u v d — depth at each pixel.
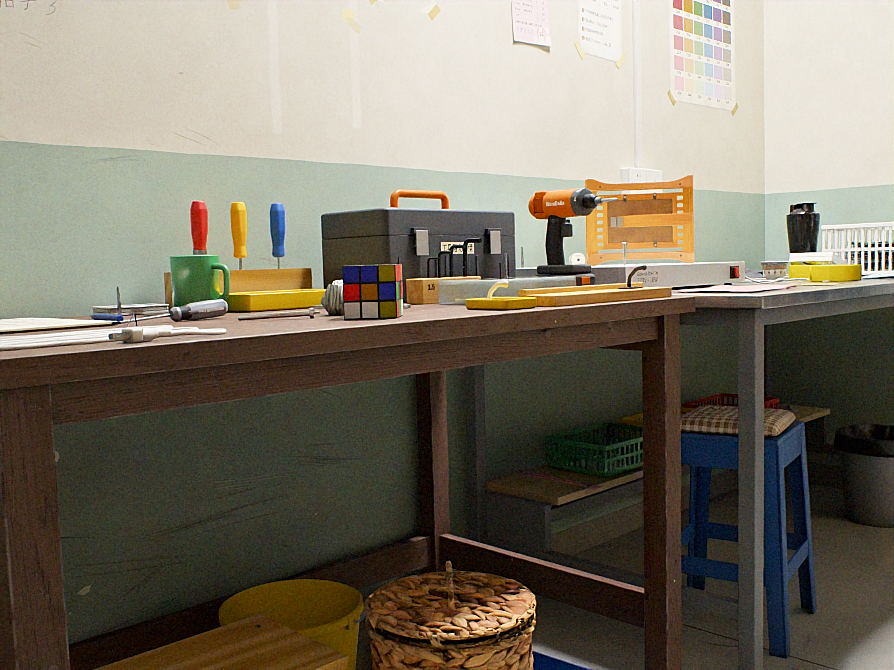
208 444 1.709
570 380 2.487
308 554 1.882
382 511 2.022
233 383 0.985
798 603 2.115
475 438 2.137
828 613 2.050
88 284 1.535
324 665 1.193
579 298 1.401
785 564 1.844
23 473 0.818
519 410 2.340
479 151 2.200
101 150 1.542
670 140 2.799
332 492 1.921
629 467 2.230
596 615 2.086
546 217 1.725
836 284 1.926
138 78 1.584
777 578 1.834
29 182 1.460
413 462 2.083
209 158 1.688
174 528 1.665
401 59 2.012
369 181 1.961
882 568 2.328
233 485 1.750
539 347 1.350
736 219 3.112
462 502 2.203
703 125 2.936
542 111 2.361
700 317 1.691
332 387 1.911
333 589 1.705
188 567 1.688
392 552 1.970
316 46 1.849
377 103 1.969
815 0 3.067
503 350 1.294
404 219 1.637
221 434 1.728
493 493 2.127
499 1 2.230
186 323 1.217
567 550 2.501
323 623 1.712
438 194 1.821
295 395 1.845
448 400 2.156
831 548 2.501
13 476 0.812
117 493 1.585
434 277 1.695
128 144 1.576
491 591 1.275
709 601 1.723
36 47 1.459
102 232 1.549
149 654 1.239
